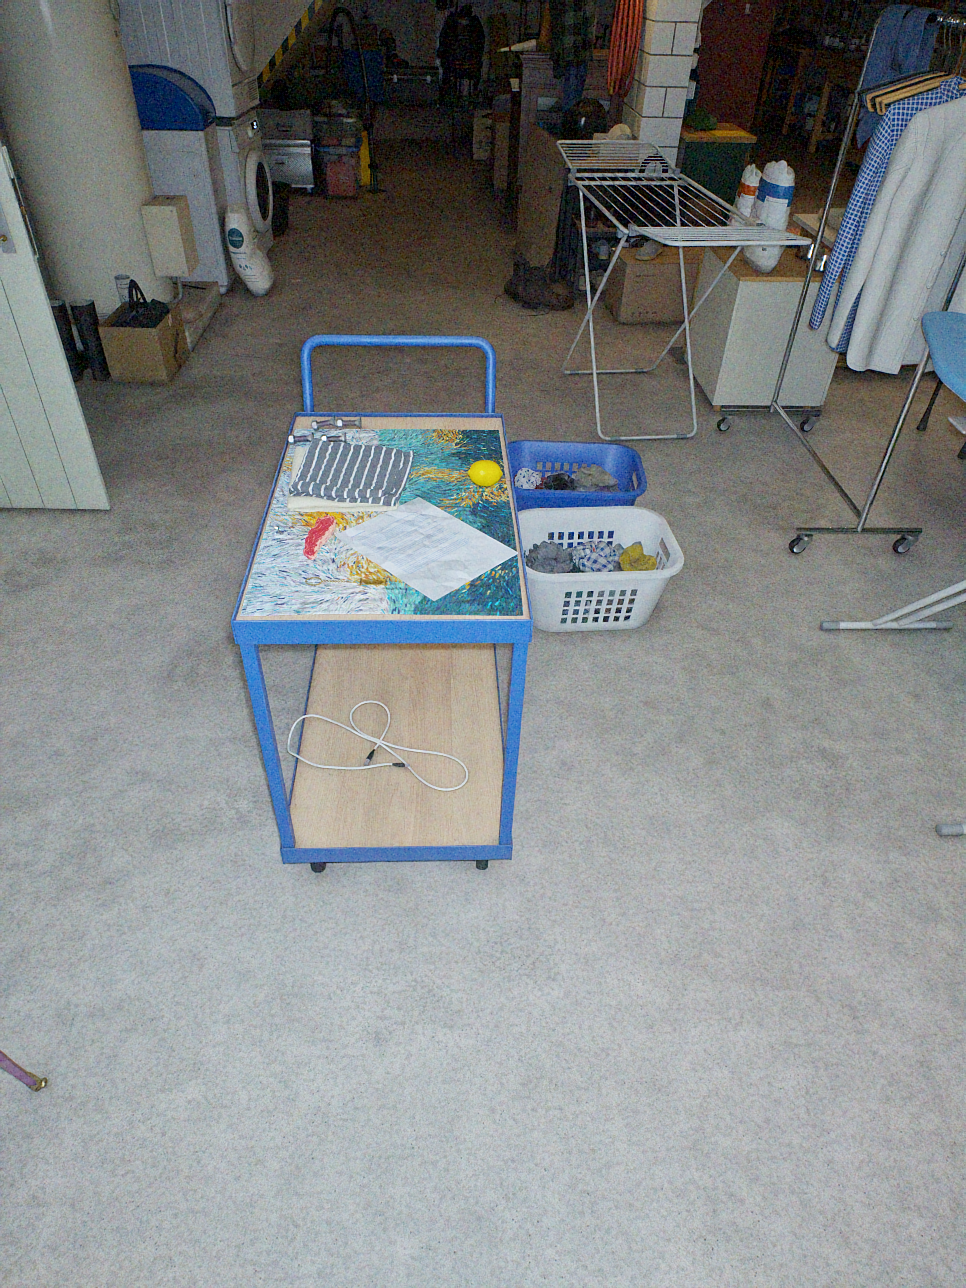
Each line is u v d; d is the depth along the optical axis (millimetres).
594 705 2360
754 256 3529
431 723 2047
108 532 2991
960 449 3671
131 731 2239
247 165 5168
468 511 1633
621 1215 1404
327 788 1881
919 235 2373
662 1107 1538
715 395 3847
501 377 4173
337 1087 1551
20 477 2998
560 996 1697
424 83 11247
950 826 2021
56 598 2684
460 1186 1431
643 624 2638
